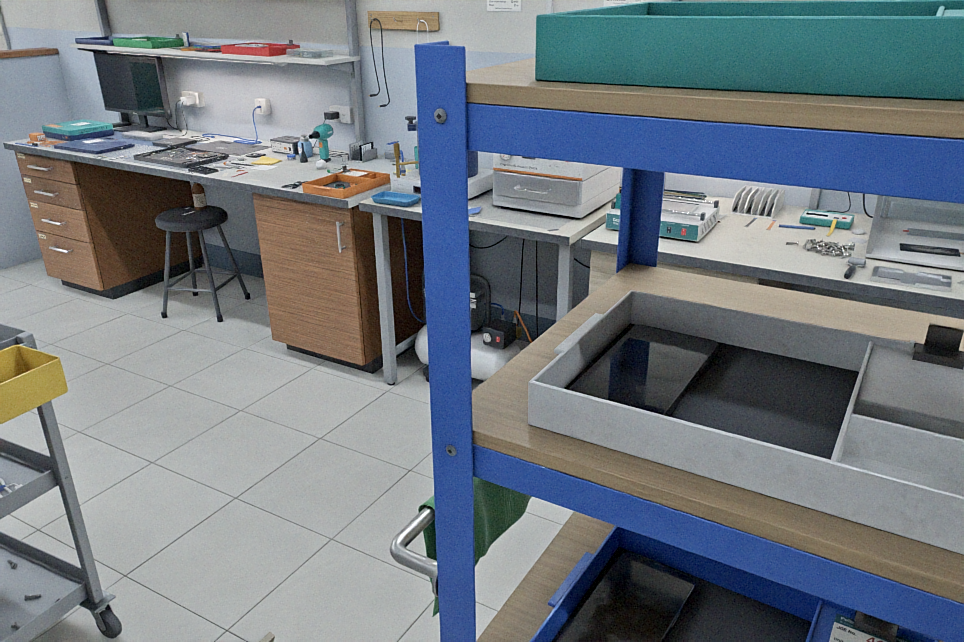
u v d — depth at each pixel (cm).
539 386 54.3
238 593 212.7
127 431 288.9
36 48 449.6
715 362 63.9
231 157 355.2
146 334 366.9
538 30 44.5
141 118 418.5
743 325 65.7
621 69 43.0
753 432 54.2
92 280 398.9
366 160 346.4
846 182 37.1
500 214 268.1
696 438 49.4
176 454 274.6
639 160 41.9
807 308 74.9
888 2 52.6
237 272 397.1
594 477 51.4
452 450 56.5
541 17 44.1
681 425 49.6
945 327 57.4
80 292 416.5
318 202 294.6
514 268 344.0
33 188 395.6
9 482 183.2
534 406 55.2
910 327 70.7
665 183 294.7
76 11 431.7
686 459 50.3
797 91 39.2
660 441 50.8
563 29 43.8
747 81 40.2
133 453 275.6
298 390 315.7
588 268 324.8
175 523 240.1
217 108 403.2
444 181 48.6
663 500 49.2
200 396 312.6
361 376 326.1
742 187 280.6
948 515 43.0
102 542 232.8
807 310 74.5
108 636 198.5
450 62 45.3
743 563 47.8
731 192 283.3
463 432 55.6
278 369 332.7
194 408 303.5
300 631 200.1
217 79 395.7
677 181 292.0
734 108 38.6
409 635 198.4
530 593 76.6
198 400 309.2
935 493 43.0
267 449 276.6
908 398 53.2
